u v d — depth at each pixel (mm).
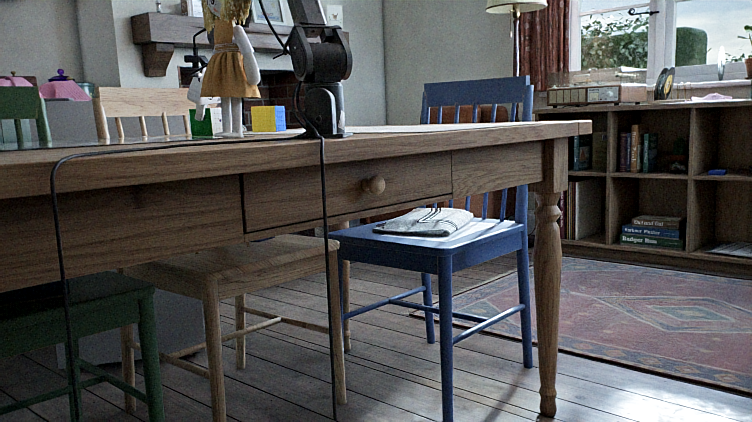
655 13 3614
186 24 2987
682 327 2289
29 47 2976
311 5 1086
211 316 1451
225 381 1980
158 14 2884
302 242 1729
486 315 2493
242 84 1169
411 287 2955
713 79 3475
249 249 1663
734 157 3260
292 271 1631
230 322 2550
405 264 1691
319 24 1078
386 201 1144
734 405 1712
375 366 2048
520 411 1711
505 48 4058
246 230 926
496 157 1404
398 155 1066
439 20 4360
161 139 1252
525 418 1672
